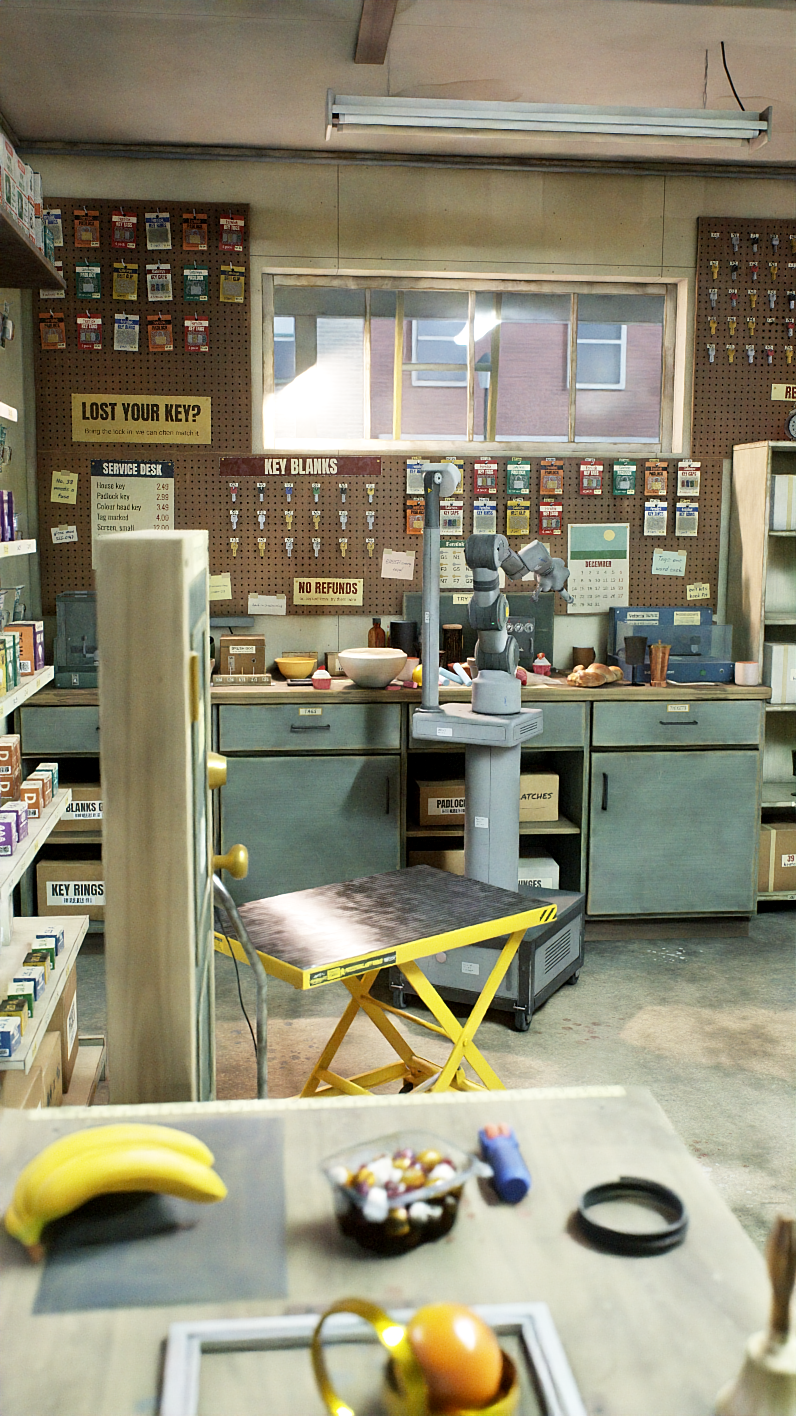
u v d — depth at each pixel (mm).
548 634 5094
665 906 4730
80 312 4801
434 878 3231
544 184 4928
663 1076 3626
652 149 4776
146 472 4901
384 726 4531
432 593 4052
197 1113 1451
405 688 4565
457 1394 928
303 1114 1450
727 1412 958
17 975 2887
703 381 5074
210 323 4854
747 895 4757
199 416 4893
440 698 4529
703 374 5071
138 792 1544
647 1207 1259
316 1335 953
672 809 4681
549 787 4796
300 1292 1118
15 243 3464
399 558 5047
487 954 3939
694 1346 1048
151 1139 1218
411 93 4159
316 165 4834
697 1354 1038
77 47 3767
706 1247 1191
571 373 5160
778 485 4838
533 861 4862
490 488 5015
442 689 4536
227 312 4854
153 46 3755
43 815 3147
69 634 4682
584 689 4579
